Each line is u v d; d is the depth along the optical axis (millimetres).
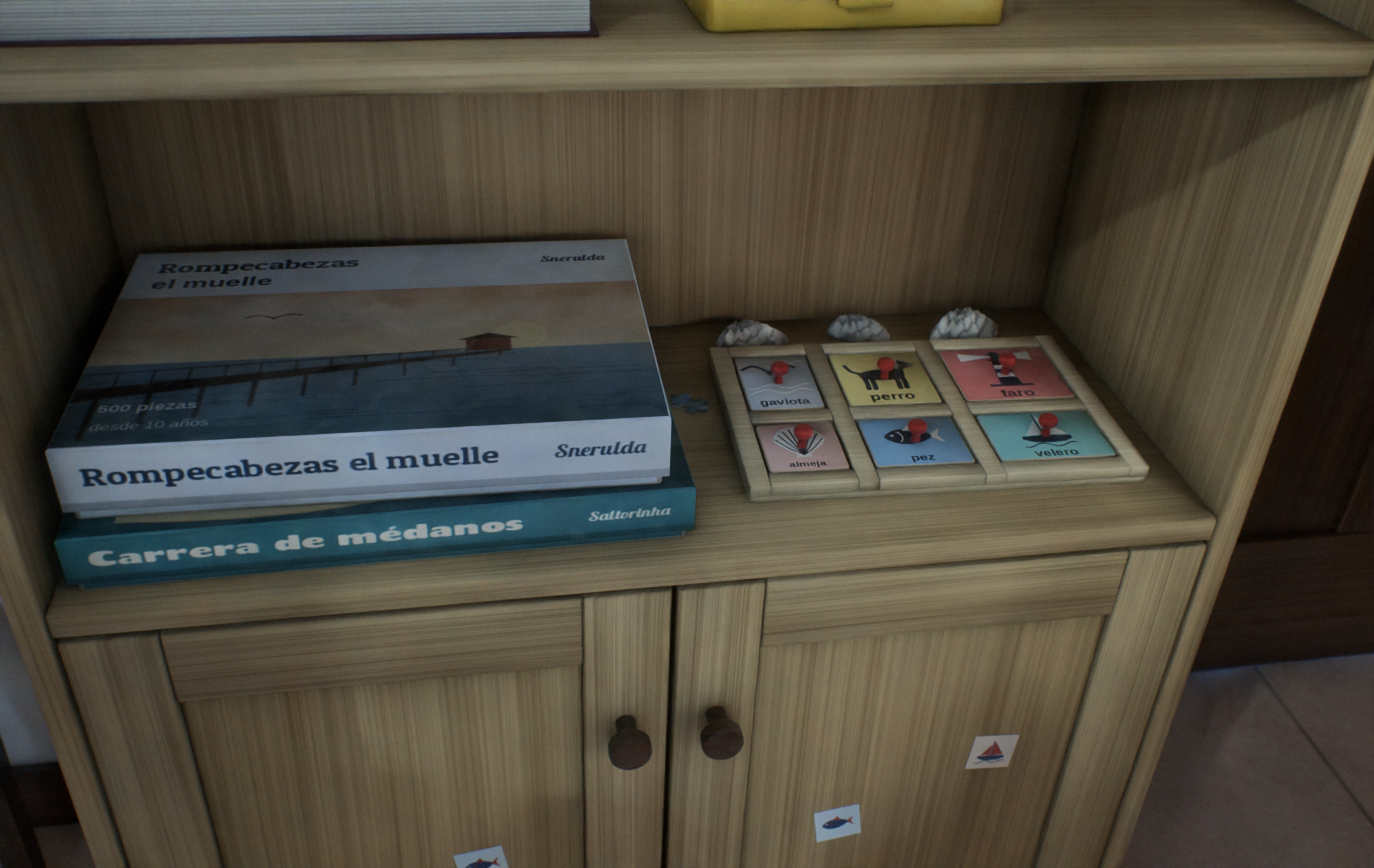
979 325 996
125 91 552
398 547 737
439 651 762
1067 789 946
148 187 871
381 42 581
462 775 834
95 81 547
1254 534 1344
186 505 711
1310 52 641
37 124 741
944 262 1015
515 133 894
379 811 839
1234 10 686
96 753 760
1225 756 1346
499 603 753
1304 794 1306
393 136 880
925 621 820
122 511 707
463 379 751
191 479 699
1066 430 874
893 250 1000
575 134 902
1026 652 862
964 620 826
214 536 709
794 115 923
